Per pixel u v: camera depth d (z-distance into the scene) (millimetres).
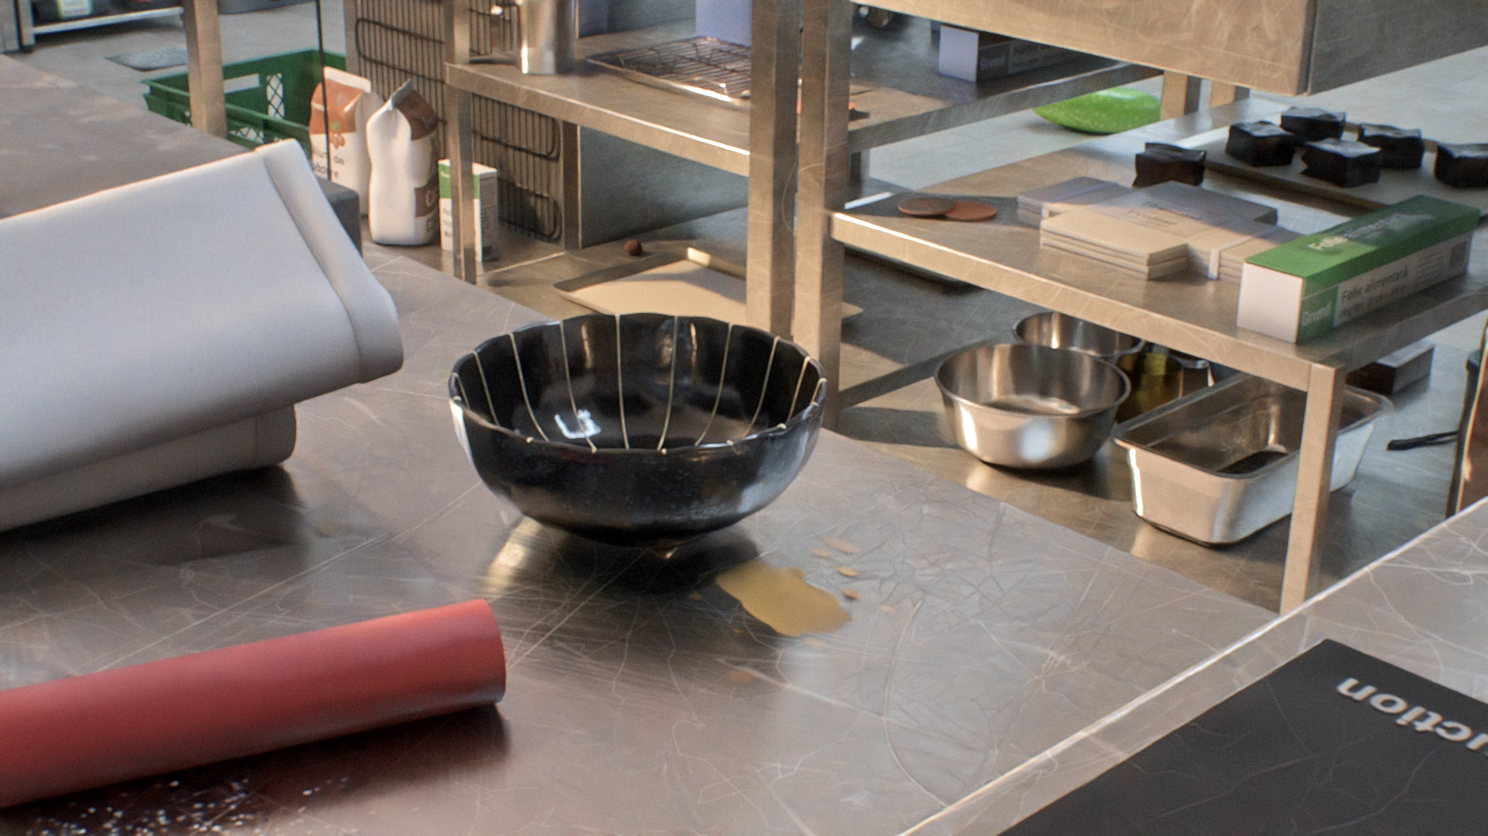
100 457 573
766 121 2330
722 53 2850
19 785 455
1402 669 356
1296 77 1816
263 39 5278
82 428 564
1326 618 379
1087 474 2325
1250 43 1839
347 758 486
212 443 611
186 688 469
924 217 2296
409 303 780
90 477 592
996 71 2747
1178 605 566
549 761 487
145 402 571
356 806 468
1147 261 2103
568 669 527
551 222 3091
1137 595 571
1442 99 4945
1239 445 2350
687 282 2898
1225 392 2316
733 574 578
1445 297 2080
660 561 585
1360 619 379
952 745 497
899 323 2770
